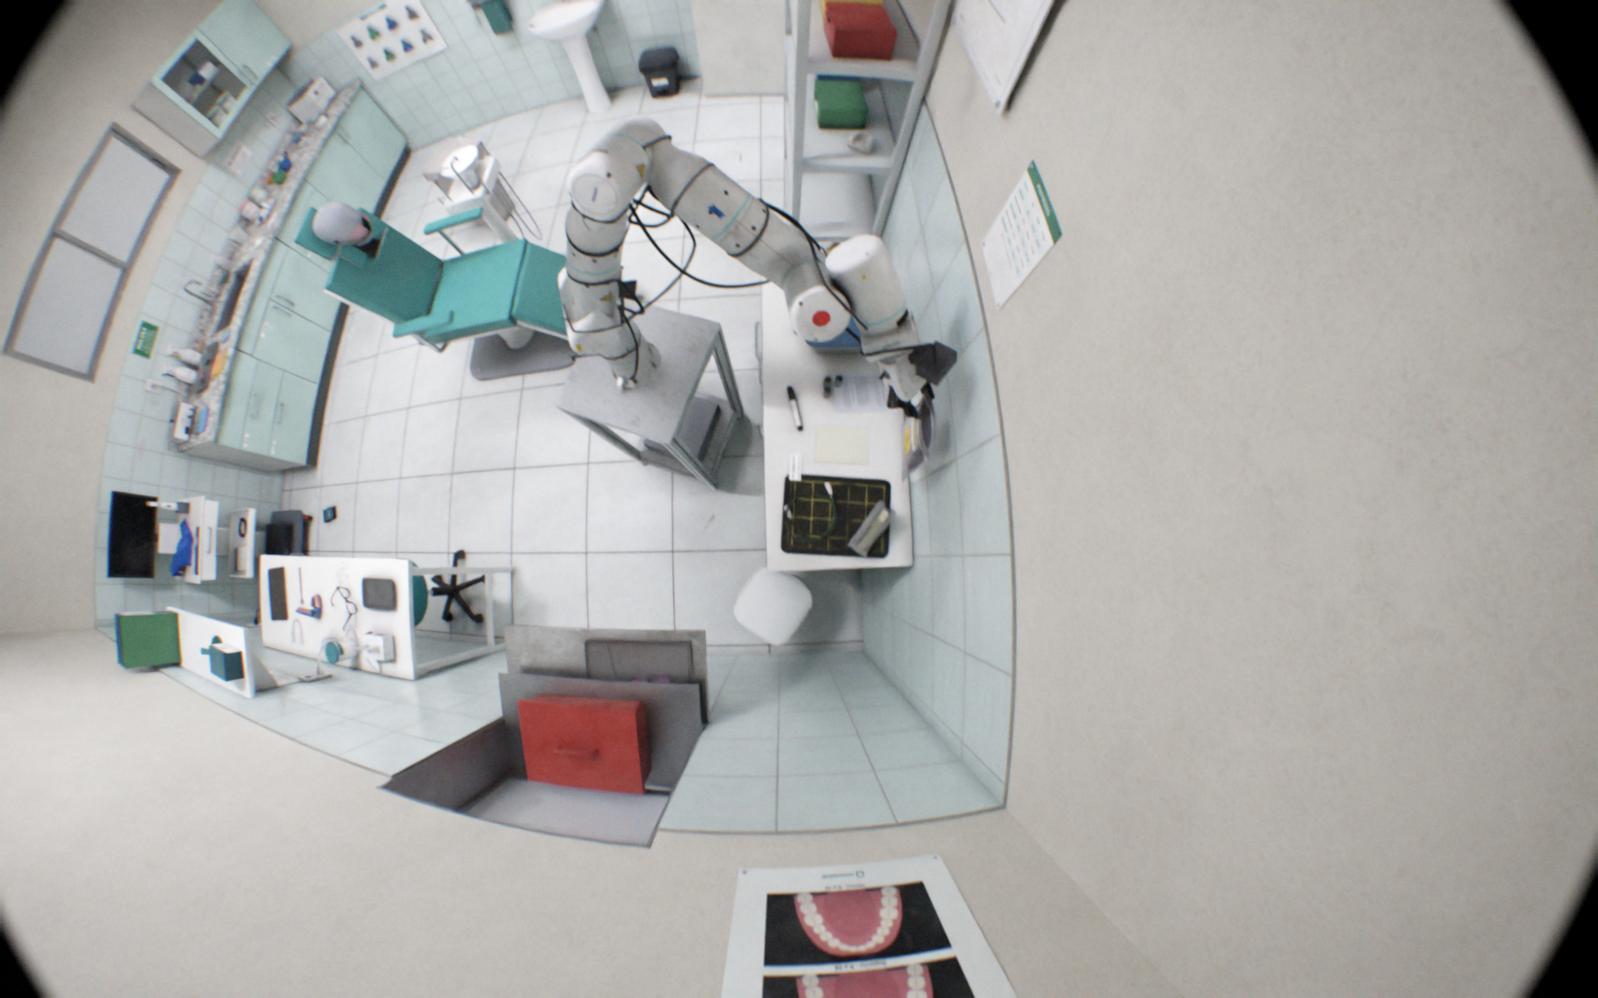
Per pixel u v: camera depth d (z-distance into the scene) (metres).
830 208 1.325
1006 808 0.609
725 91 2.310
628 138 0.480
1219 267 0.231
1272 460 0.213
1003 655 0.667
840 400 1.232
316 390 1.986
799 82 0.725
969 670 0.804
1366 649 0.129
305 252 1.642
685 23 1.902
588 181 0.472
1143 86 0.232
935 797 0.674
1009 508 0.660
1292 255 0.160
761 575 1.699
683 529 2.054
